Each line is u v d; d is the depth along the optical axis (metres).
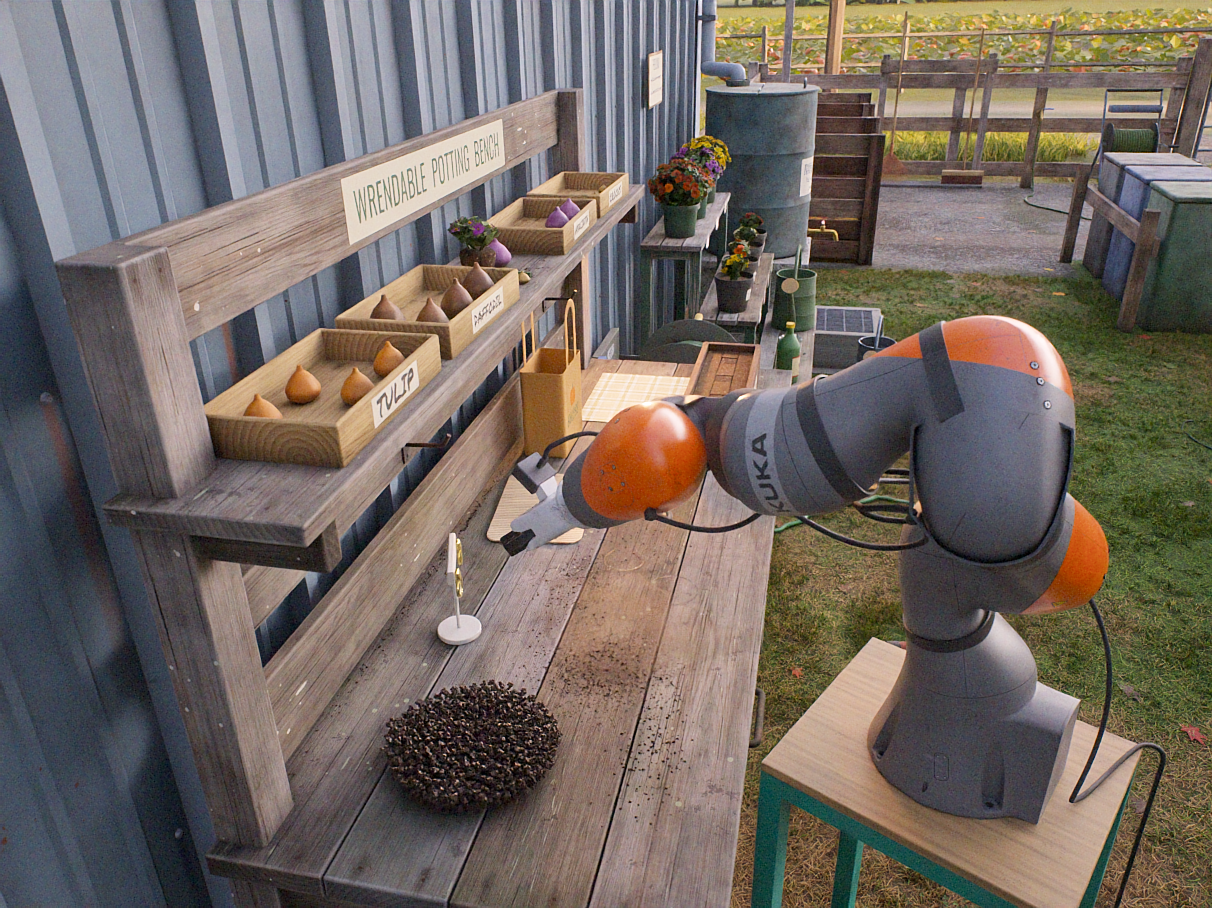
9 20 0.831
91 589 1.022
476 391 2.152
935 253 7.146
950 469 0.791
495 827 1.154
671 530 1.786
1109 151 8.767
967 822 1.255
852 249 6.872
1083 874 1.178
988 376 0.796
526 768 1.179
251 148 1.242
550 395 2.014
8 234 0.881
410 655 1.461
